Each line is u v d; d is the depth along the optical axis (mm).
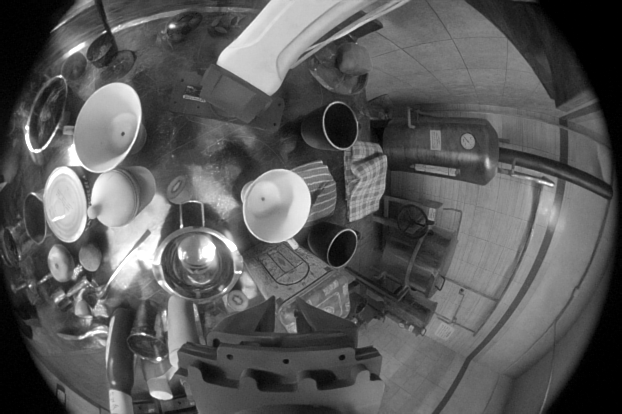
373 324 2260
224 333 58
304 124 308
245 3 174
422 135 1004
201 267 294
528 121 507
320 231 371
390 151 1258
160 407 650
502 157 696
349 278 2085
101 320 158
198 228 224
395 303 1407
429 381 1220
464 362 1211
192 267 283
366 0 52
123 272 201
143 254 225
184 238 267
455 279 1465
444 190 1418
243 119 178
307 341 60
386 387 1362
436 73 557
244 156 299
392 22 267
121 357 108
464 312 1365
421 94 976
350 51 303
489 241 1089
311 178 364
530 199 670
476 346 1155
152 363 387
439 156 947
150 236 230
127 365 107
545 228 545
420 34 290
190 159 247
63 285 92
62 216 68
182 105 205
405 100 1227
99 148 112
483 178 759
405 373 1464
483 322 1084
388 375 1516
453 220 1403
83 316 114
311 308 104
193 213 270
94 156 101
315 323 77
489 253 1097
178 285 238
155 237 235
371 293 2374
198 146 249
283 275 255
